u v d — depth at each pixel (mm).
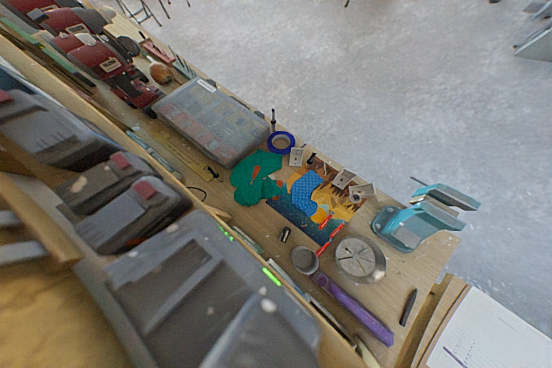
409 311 480
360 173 1551
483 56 1989
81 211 271
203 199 576
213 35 2252
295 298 252
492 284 1255
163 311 181
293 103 1858
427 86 1889
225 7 2429
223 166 611
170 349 180
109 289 222
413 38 2139
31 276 210
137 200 254
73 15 602
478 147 1620
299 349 142
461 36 2105
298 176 632
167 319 190
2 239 226
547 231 1373
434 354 506
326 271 520
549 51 1871
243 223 574
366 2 2390
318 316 257
